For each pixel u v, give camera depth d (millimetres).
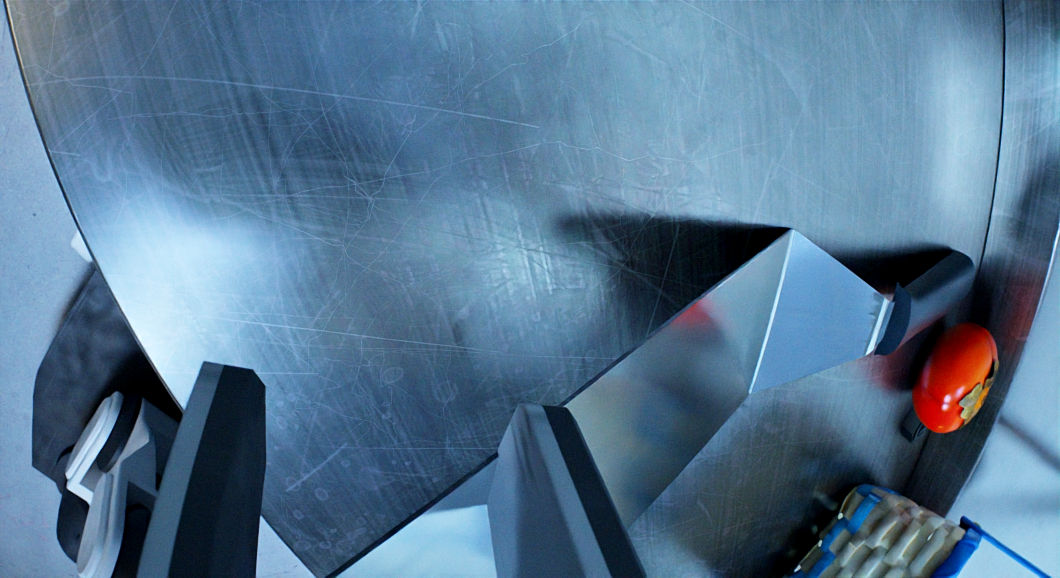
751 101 162
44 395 705
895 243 234
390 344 152
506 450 83
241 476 53
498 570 78
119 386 768
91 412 760
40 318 794
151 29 92
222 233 120
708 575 310
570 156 148
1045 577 215
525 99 136
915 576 263
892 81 186
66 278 795
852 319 207
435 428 171
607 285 172
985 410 328
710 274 188
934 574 250
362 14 111
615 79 142
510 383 174
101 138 97
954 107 214
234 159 114
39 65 82
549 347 174
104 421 644
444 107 129
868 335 209
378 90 121
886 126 195
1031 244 253
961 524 291
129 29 89
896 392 313
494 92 132
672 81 149
